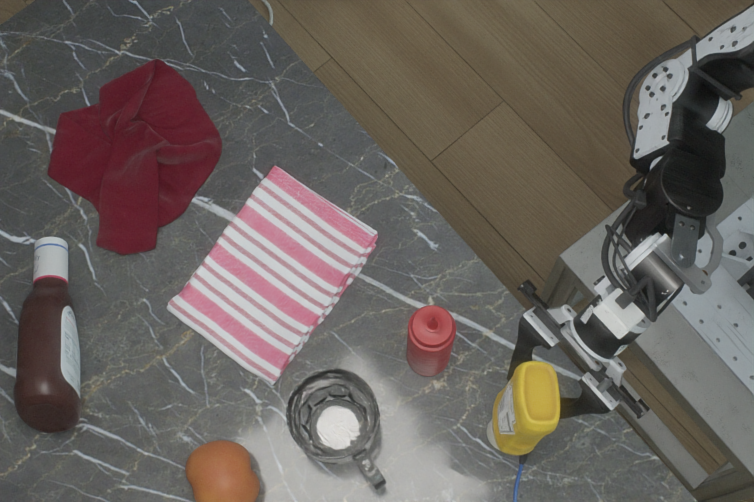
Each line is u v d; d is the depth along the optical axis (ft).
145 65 5.065
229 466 4.393
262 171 4.972
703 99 3.957
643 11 7.775
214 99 5.065
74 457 4.655
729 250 5.651
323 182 4.955
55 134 4.996
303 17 7.796
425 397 4.701
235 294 4.787
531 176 7.469
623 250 5.720
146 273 4.857
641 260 3.613
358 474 4.621
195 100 5.052
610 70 7.662
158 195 4.877
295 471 4.628
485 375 4.722
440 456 4.636
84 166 4.978
